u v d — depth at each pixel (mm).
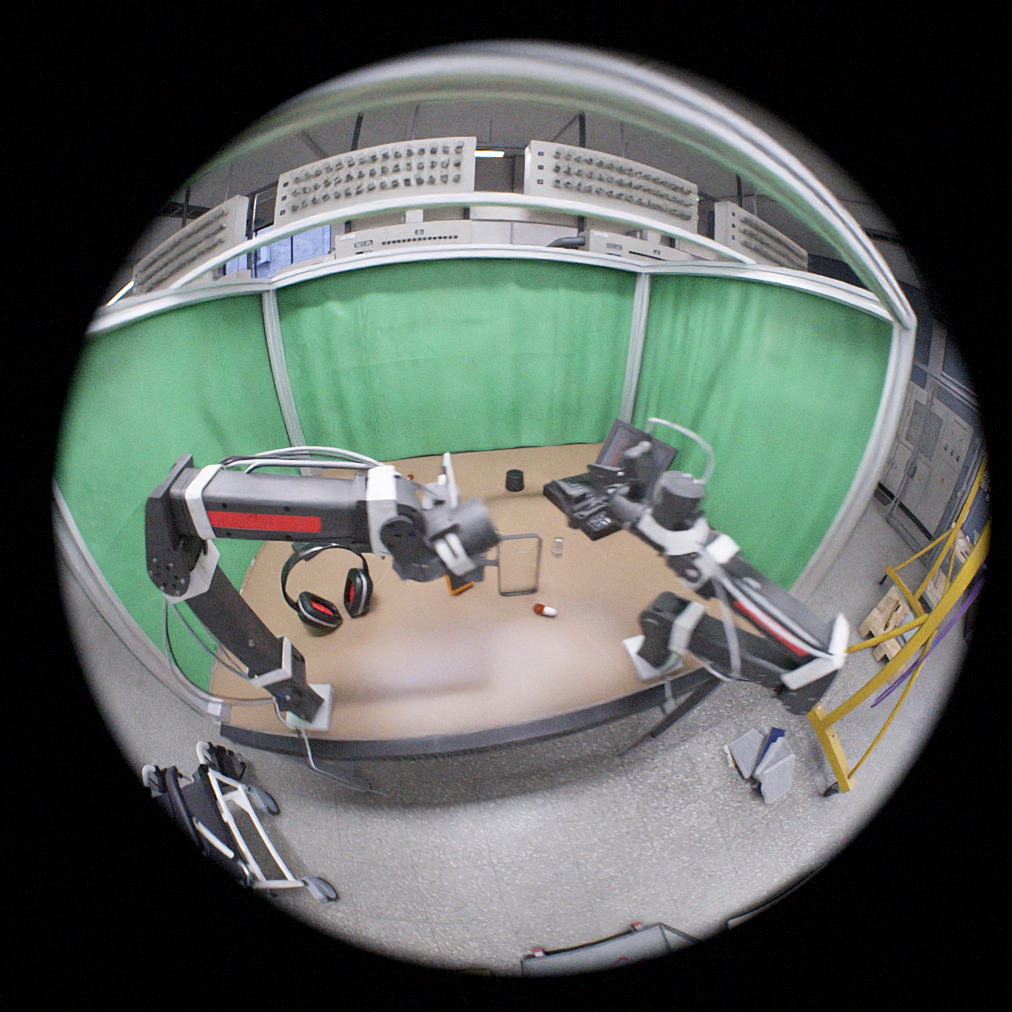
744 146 71
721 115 55
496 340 1010
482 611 639
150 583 304
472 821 845
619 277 940
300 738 363
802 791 680
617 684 509
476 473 1089
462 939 337
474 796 935
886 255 1172
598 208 413
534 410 1193
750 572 350
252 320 657
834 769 604
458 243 1443
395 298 849
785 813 622
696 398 871
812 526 533
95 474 165
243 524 219
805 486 543
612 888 564
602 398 1209
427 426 1138
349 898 406
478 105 1310
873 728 735
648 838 744
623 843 743
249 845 420
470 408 1136
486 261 844
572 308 986
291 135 826
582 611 643
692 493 369
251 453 731
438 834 782
